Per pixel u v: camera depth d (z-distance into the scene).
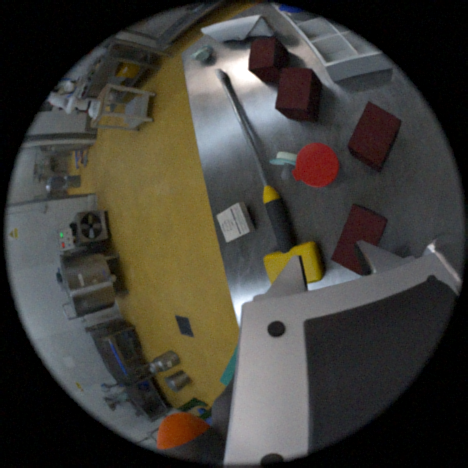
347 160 0.260
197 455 0.265
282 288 0.107
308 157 0.222
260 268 0.373
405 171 0.208
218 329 1.787
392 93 0.186
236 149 0.369
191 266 1.869
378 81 0.194
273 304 0.076
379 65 0.171
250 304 0.080
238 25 0.248
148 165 2.115
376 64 0.171
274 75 0.279
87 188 3.878
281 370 0.053
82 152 4.213
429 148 0.173
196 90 0.408
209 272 1.743
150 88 2.026
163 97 1.873
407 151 0.199
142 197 2.250
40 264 2.332
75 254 2.386
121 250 2.824
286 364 0.055
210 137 0.401
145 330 2.799
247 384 0.052
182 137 1.743
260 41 0.245
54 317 2.324
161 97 1.895
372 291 0.063
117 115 1.626
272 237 0.352
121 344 3.261
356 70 0.199
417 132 0.180
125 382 2.732
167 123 1.857
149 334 2.738
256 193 0.358
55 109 2.399
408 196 0.211
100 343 2.428
